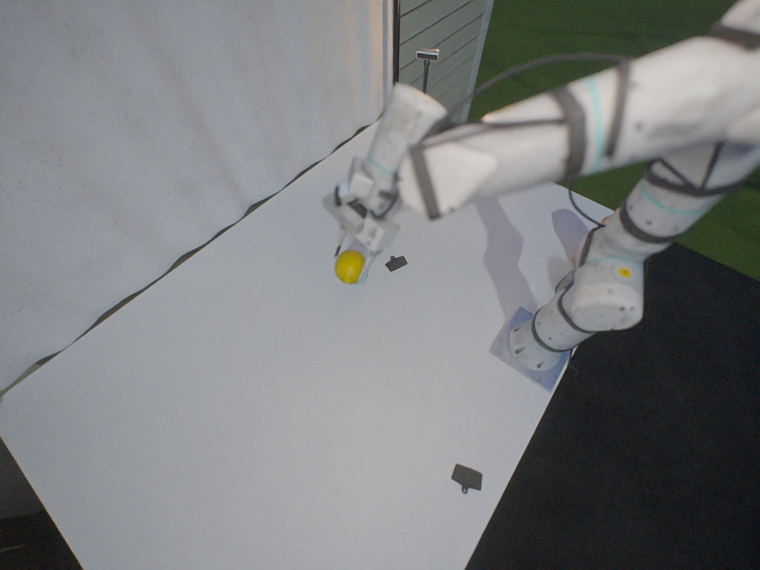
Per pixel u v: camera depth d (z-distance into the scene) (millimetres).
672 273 2213
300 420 861
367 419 865
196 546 724
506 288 1080
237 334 979
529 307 1045
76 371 914
